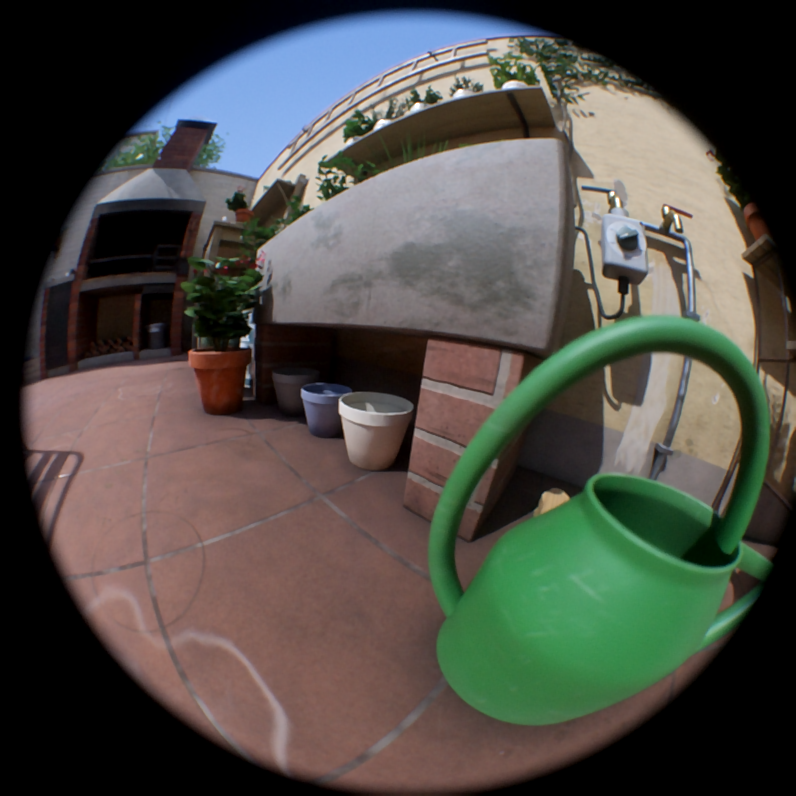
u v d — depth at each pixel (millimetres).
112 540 88
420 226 256
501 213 195
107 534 86
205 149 1241
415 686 102
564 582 73
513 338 223
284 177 1226
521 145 148
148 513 172
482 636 91
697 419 266
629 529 124
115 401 399
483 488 274
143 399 496
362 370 843
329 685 90
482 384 260
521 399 104
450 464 298
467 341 264
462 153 192
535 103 206
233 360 527
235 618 120
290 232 457
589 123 200
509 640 73
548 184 154
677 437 304
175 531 177
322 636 139
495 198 193
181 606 95
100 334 857
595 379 423
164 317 1589
